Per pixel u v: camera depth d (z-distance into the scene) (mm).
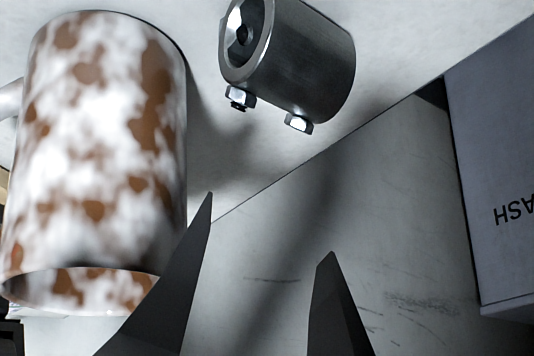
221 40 226
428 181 1509
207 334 909
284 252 1076
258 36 231
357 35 252
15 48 247
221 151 344
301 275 1089
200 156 349
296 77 213
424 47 263
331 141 341
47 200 195
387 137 1435
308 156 357
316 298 190
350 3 234
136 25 229
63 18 224
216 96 290
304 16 212
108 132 207
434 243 1441
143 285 259
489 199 1412
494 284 1361
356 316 176
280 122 317
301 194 1156
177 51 247
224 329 933
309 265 1112
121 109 212
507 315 1386
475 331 1452
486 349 1462
